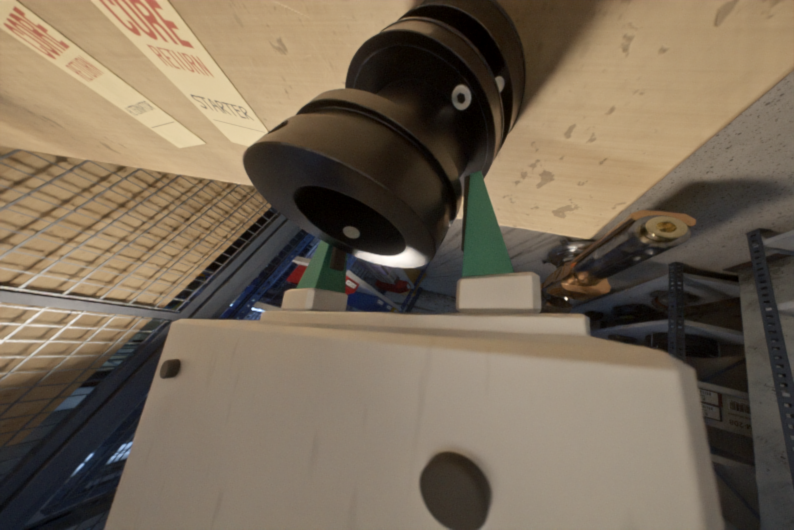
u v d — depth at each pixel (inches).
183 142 6.28
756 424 30.19
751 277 38.65
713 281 41.96
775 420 28.72
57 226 17.75
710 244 37.48
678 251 41.21
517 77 2.61
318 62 3.36
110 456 27.41
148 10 3.26
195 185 23.65
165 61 3.99
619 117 3.03
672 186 29.39
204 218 26.07
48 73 5.07
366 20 2.75
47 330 19.16
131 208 20.40
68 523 25.98
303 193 2.05
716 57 2.31
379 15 2.68
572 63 2.64
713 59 2.33
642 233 25.48
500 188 4.85
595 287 39.68
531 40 2.54
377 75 2.16
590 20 2.29
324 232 2.54
